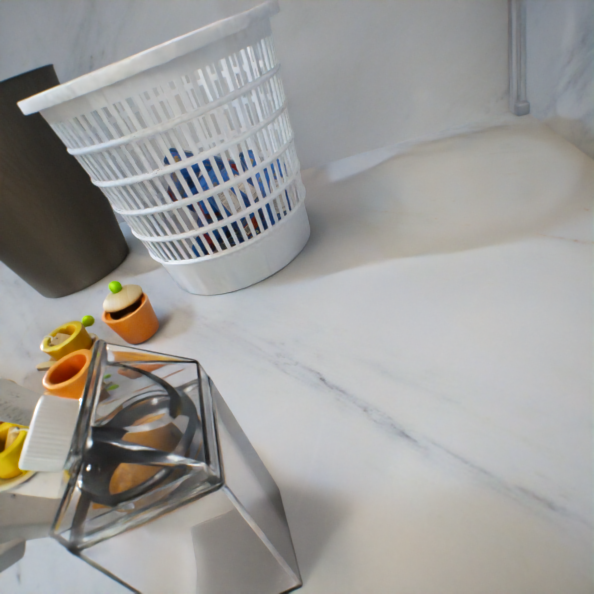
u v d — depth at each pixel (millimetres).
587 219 433
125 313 527
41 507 252
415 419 315
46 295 706
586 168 508
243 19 379
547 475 257
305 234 572
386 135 764
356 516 274
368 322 416
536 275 393
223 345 461
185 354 470
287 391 378
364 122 753
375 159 742
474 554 237
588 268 380
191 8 666
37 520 243
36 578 312
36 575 314
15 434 395
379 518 268
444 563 238
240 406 382
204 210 553
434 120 742
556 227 439
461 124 743
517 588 219
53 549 327
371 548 256
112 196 481
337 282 486
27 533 241
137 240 801
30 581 311
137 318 492
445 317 388
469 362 340
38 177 600
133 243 795
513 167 566
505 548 235
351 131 764
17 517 238
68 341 498
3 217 602
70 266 671
